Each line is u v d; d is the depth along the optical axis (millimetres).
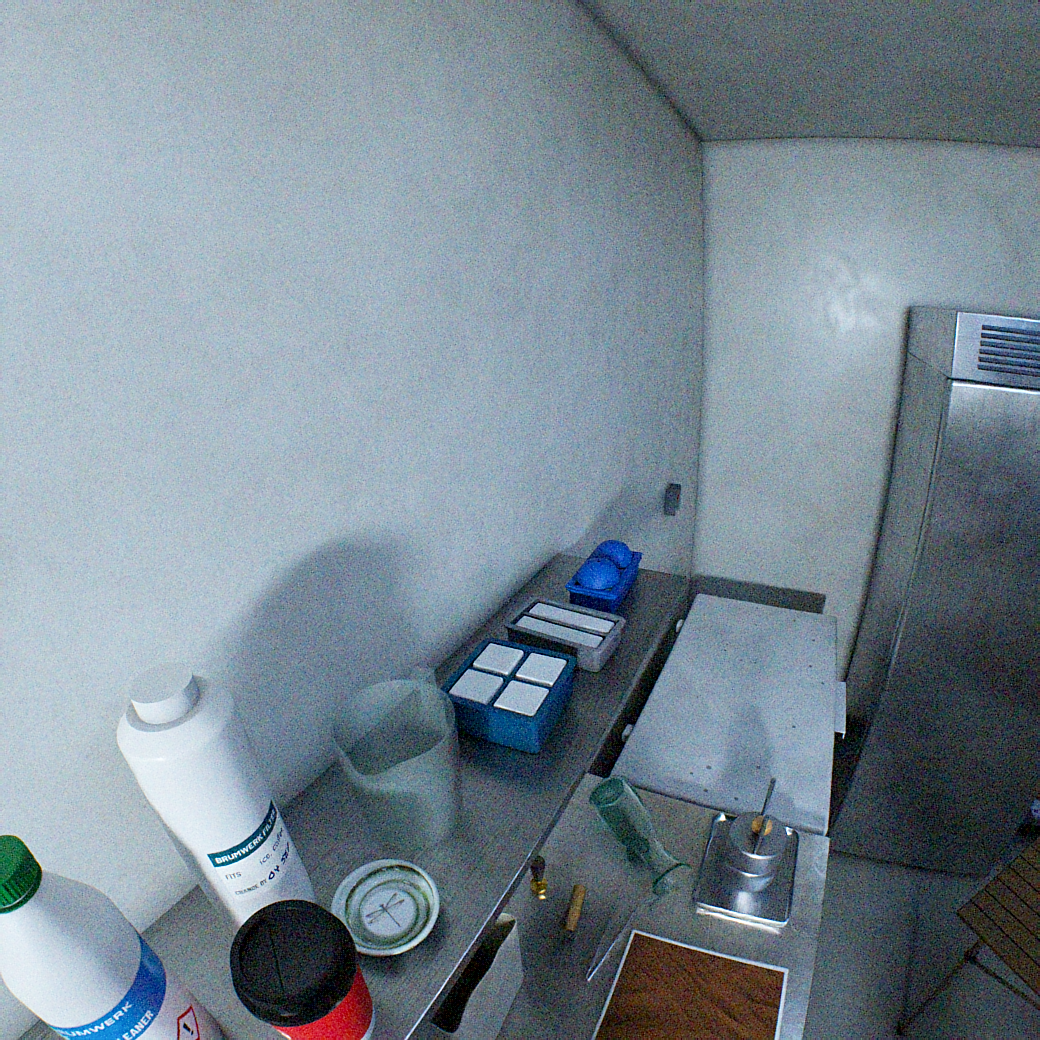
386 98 526
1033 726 1293
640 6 910
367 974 357
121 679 361
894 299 1794
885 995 1233
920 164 1587
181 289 375
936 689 1427
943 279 1683
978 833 1462
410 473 667
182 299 377
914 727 1492
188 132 347
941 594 1352
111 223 313
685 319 1876
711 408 2274
